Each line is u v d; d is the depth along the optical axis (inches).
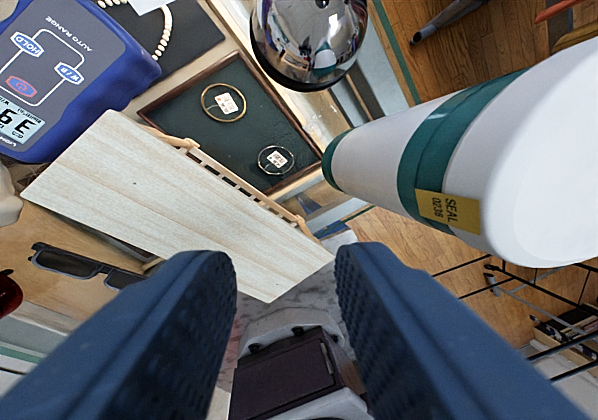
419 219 3.40
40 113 4.31
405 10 34.46
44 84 4.13
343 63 5.06
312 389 11.11
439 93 41.48
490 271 71.25
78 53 4.03
